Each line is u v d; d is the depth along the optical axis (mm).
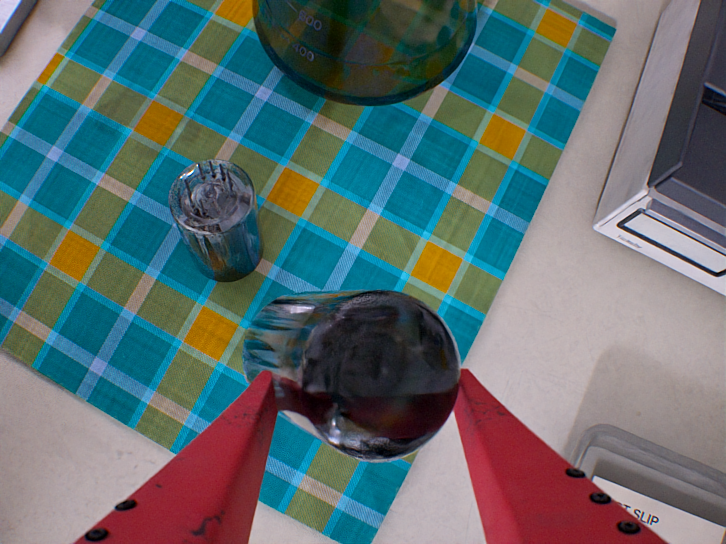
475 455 129
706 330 358
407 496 328
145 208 345
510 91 374
